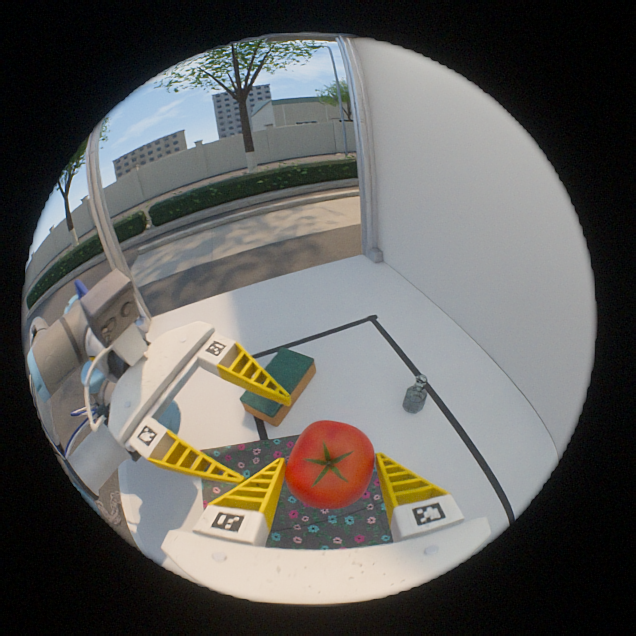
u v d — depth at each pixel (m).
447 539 0.057
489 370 0.490
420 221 0.631
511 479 0.285
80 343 0.199
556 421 0.295
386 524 0.300
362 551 0.065
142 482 0.369
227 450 0.435
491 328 0.497
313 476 0.136
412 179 0.589
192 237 4.197
